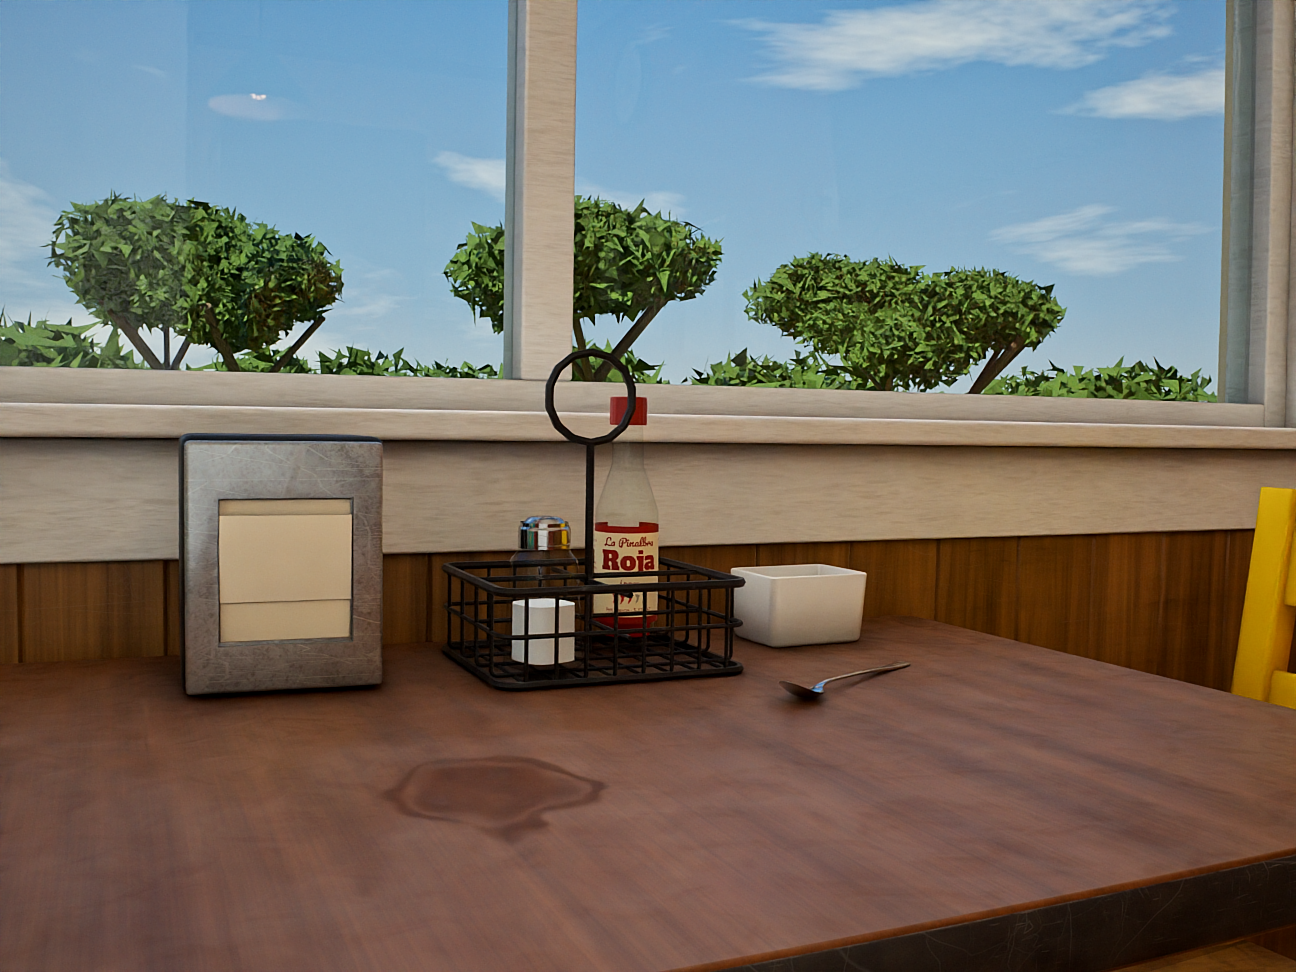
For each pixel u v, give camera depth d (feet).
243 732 2.021
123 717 2.101
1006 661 2.757
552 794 1.717
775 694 2.387
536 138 3.277
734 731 2.091
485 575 3.117
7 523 2.636
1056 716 2.226
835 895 1.356
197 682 2.235
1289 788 1.773
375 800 1.673
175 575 2.815
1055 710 2.274
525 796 1.700
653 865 1.443
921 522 3.614
